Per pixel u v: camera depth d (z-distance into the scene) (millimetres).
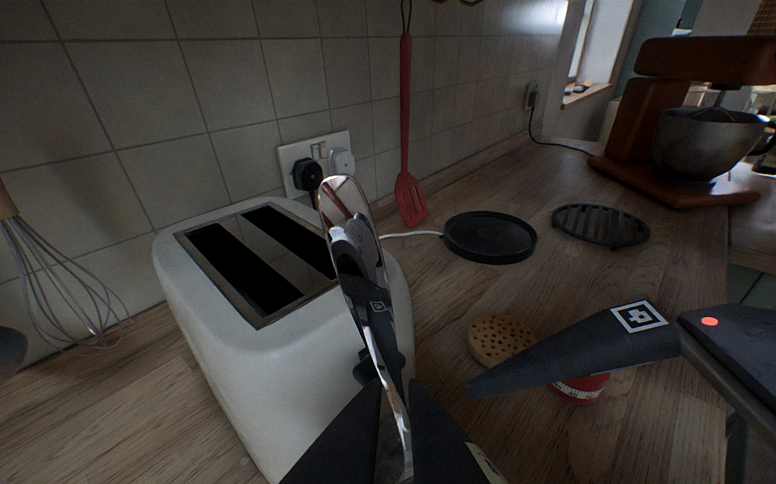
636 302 174
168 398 375
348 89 554
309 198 570
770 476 368
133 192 376
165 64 358
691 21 2813
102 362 406
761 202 768
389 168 705
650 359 163
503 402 361
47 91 301
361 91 576
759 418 122
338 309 219
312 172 517
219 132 423
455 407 357
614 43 1956
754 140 683
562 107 1474
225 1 380
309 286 239
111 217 368
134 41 333
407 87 535
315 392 209
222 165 440
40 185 318
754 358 129
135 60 339
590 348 165
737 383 133
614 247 603
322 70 505
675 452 313
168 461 318
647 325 160
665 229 672
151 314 430
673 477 296
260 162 479
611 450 316
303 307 222
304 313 217
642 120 858
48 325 359
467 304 496
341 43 514
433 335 446
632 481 294
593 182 899
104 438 338
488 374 179
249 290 343
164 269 265
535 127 1279
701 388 369
